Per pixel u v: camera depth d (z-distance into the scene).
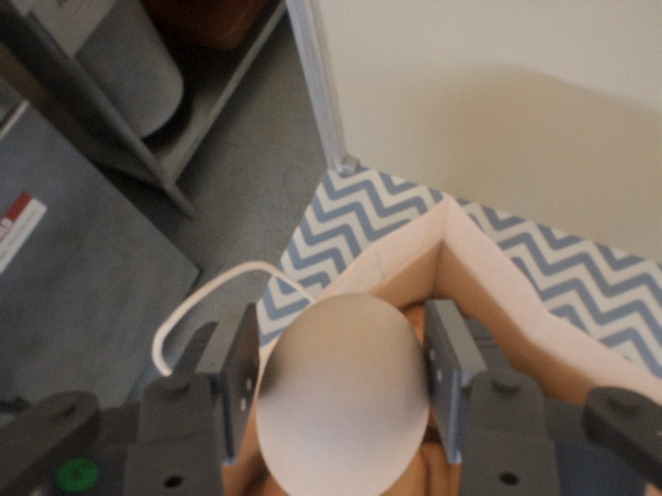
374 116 0.583
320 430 0.115
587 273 0.603
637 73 0.387
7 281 0.843
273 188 1.679
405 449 0.121
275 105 1.810
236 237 1.626
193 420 0.086
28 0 0.857
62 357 1.029
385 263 0.382
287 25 1.951
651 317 0.575
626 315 0.580
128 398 1.467
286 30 1.942
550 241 0.624
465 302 0.488
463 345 0.111
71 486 0.087
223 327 0.121
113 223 1.027
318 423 0.115
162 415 0.088
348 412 0.114
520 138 0.509
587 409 0.089
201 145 1.781
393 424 0.117
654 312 0.577
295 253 0.658
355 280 0.361
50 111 1.610
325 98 0.557
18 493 0.075
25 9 0.858
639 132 0.437
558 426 0.091
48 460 0.080
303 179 1.679
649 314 0.577
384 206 0.668
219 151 1.762
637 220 0.544
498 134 0.518
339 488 0.119
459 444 0.105
